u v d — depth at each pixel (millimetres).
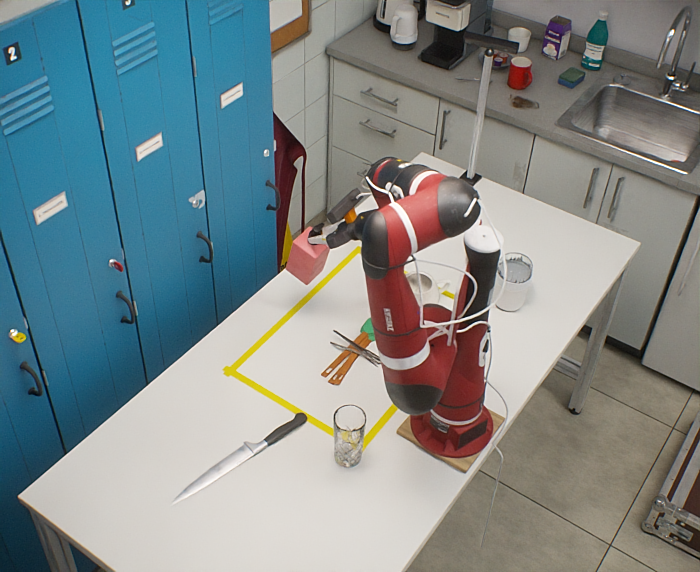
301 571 1938
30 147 1818
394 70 3393
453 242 2781
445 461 2159
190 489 2078
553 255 2751
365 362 2395
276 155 2801
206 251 2506
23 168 1826
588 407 3367
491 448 2207
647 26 3347
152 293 2374
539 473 3137
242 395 2296
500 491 3076
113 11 1854
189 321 2582
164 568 1933
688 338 3282
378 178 1950
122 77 1953
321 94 3650
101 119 1945
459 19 3281
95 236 2092
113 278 2212
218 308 2687
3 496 2208
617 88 3365
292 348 2424
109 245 2147
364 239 1644
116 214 2129
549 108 3228
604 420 3324
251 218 2632
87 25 1811
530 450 3209
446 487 2110
